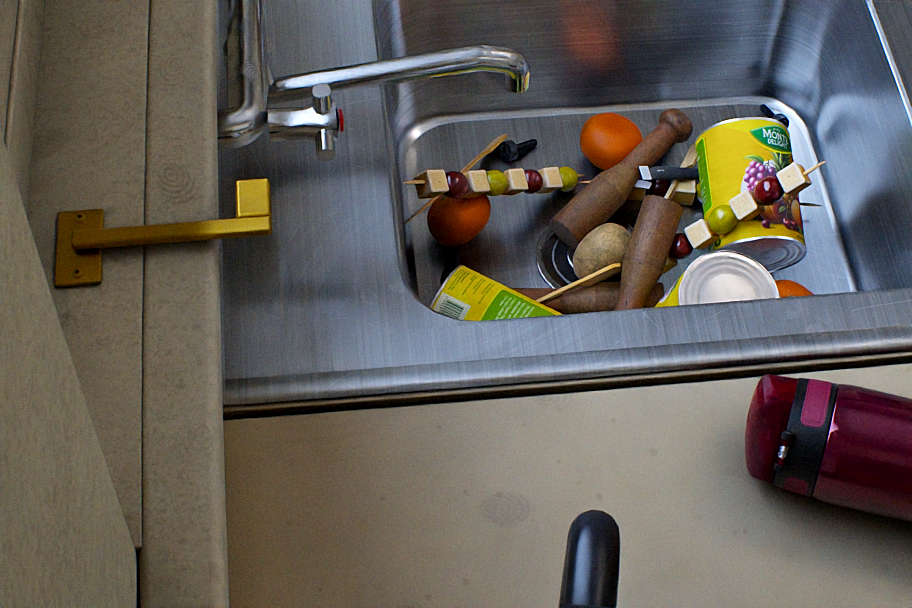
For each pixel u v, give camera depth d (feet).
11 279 1.661
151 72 2.978
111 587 2.151
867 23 4.035
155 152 2.863
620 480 3.236
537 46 4.361
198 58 2.996
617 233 4.093
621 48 4.394
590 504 3.205
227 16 3.526
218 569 2.399
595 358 3.381
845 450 3.032
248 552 3.139
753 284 3.748
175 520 2.441
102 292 2.686
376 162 3.692
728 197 4.059
